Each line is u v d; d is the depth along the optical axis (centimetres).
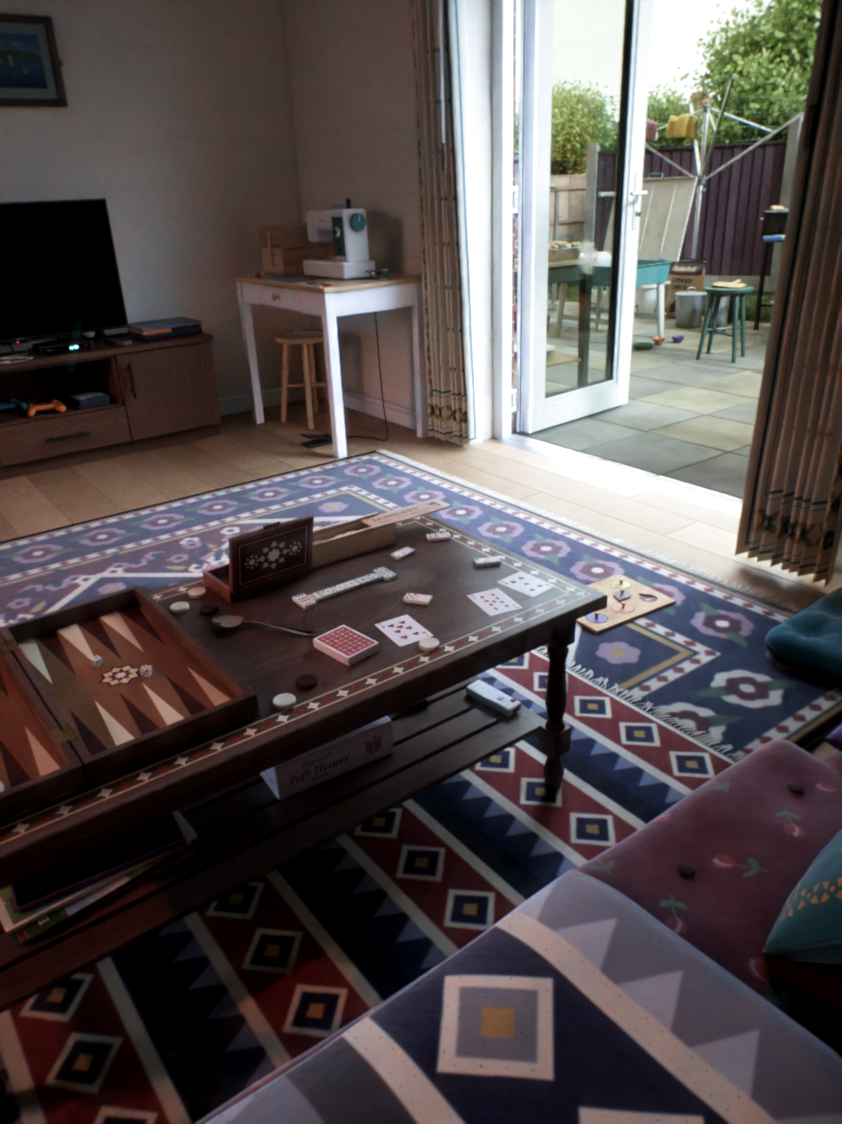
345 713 117.3
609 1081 76.1
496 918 135.7
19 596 255.2
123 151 387.8
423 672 124.7
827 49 205.0
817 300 219.0
